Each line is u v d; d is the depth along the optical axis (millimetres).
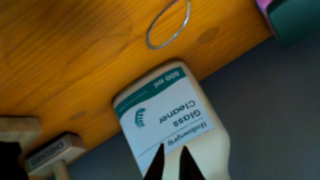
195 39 337
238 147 403
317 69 394
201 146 308
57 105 326
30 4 215
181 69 340
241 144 403
